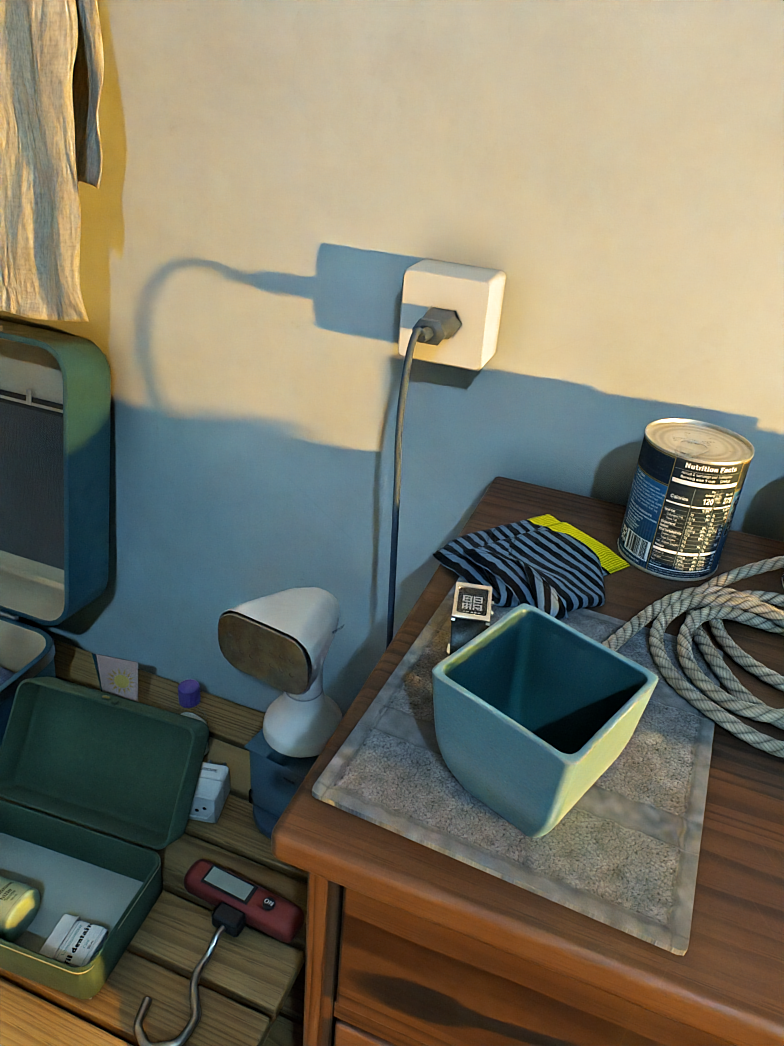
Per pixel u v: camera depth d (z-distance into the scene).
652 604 0.607
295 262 0.818
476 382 0.803
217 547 1.035
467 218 0.735
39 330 0.936
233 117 0.774
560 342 0.754
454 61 0.681
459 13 0.664
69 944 0.751
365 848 0.414
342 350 0.842
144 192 0.846
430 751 0.471
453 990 0.446
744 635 0.602
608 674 0.429
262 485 0.962
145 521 1.062
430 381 0.821
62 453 0.989
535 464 0.819
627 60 0.635
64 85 0.652
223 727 1.036
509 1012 0.436
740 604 0.607
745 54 0.606
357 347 0.834
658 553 0.658
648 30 0.622
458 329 0.733
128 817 0.862
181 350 0.918
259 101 0.758
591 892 0.396
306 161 0.767
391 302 0.799
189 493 1.011
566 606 0.592
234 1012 0.728
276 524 0.981
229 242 0.835
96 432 0.937
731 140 0.633
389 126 0.724
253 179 0.795
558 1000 0.416
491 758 0.395
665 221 0.676
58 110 0.665
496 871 0.403
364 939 0.456
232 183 0.805
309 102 0.741
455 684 0.394
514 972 0.419
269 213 0.804
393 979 0.463
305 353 0.860
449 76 0.688
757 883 0.413
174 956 0.769
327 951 0.480
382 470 0.890
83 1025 0.709
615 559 0.681
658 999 0.365
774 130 0.620
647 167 0.663
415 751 0.470
